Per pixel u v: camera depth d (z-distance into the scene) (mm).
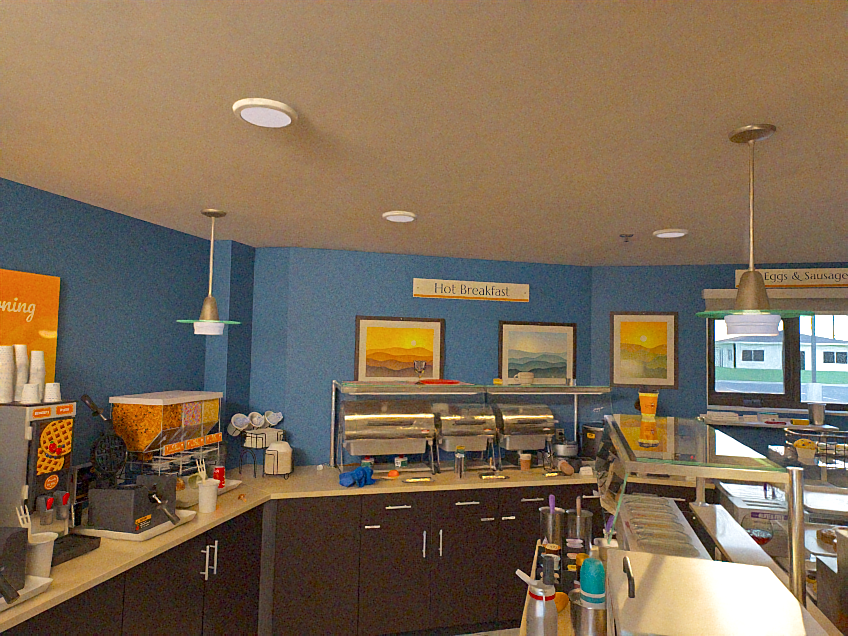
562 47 1270
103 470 2525
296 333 3898
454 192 2461
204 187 2474
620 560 1229
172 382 3413
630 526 1942
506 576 3514
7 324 2409
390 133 1797
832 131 1728
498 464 3926
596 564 1512
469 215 2881
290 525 3181
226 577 2787
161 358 3321
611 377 4437
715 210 2691
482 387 3709
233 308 3735
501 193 2461
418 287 4123
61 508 2238
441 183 2330
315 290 3945
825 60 1316
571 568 1949
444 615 3398
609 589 1199
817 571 1811
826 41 1237
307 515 3208
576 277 4501
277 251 3933
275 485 3318
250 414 3701
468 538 3458
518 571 1490
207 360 3707
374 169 2165
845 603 1492
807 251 3716
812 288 4062
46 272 2609
